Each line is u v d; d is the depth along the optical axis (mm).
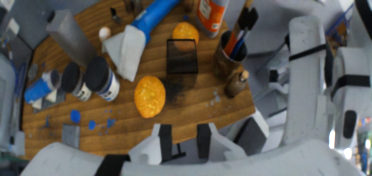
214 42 396
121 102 310
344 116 59
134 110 308
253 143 883
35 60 301
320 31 105
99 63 239
